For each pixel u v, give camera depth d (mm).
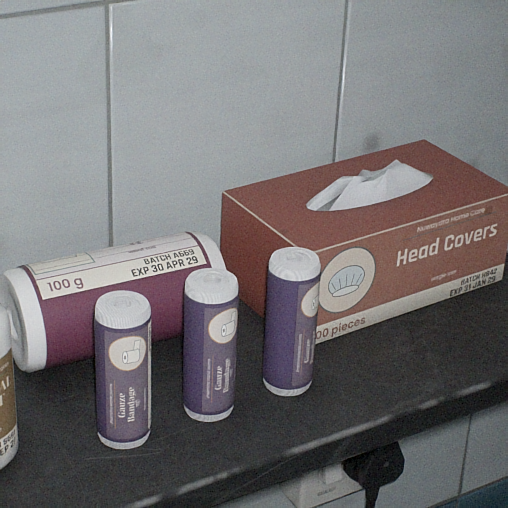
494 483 1354
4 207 873
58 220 902
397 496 1270
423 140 1014
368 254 876
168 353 870
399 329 910
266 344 821
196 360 779
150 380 765
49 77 845
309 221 882
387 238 880
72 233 913
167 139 918
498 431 1309
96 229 923
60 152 876
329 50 958
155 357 865
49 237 904
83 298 816
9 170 862
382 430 818
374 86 999
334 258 858
